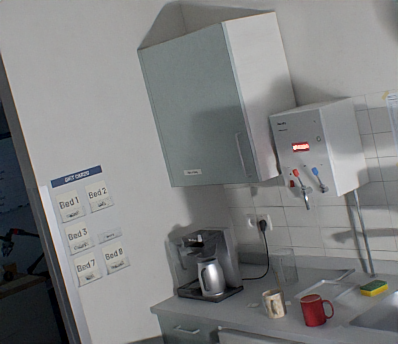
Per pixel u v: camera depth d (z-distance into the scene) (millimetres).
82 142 3104
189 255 3122
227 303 3061
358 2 2694
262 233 3473
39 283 5082
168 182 3389
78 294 3051
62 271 3009
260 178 2912
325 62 2893
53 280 3094
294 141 2843
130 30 3296
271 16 3001
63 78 3061
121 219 3211
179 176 3319
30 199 3048
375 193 2874
